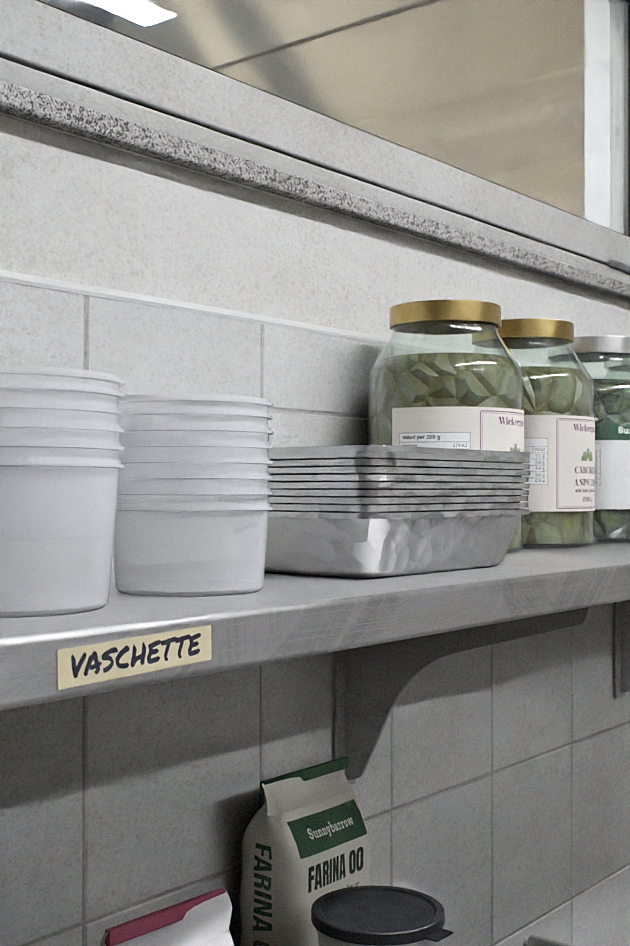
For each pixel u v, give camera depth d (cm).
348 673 112.4
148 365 93.6
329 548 77.8
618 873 161.8
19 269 84.6
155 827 94.1
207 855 98.7
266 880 96.1
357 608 65.4
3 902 82.7
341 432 113.3
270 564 81.6
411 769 122.5
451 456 81.2
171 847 95.4
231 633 57.4
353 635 65.1
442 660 127.2
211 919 74.8
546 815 145.5
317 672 110.3
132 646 52.3
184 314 96.8
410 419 105.2
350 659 112.2
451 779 128.5
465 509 83.7
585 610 96.6
